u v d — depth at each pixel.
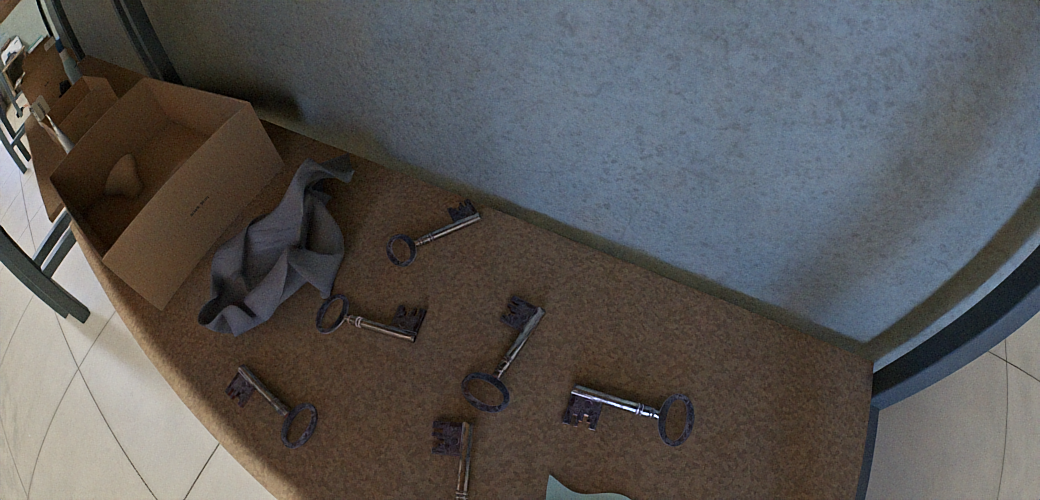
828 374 0.396
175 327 0.445
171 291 0.469
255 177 0.566
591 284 0.478
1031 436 0.392
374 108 0.547
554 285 0.478
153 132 0.687
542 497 0.346
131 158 0.568
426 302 0.469
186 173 0.449
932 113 0.213
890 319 0.371
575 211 0.512
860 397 0.375
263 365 0.421
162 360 0.416
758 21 0.248
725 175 0.363
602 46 0.327
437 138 0.533
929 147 0.231
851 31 0.214
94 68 1.060
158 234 0.430
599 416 0.390
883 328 0.386
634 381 0.409
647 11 0.285
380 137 0.596
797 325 0.463
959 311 0.303
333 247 0.481
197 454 0.519
